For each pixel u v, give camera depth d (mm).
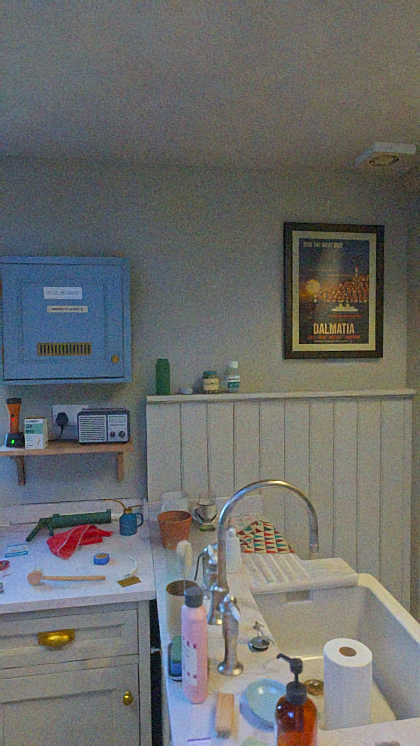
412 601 2258
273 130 1744
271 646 1165
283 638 1502
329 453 2172
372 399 2193
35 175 1968
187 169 2067
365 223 2210
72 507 2033
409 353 2246
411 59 1322
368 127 1727
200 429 2070
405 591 2268
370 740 884
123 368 2053
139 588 1455
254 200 2121
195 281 2096
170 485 2061
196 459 2074
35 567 1494
